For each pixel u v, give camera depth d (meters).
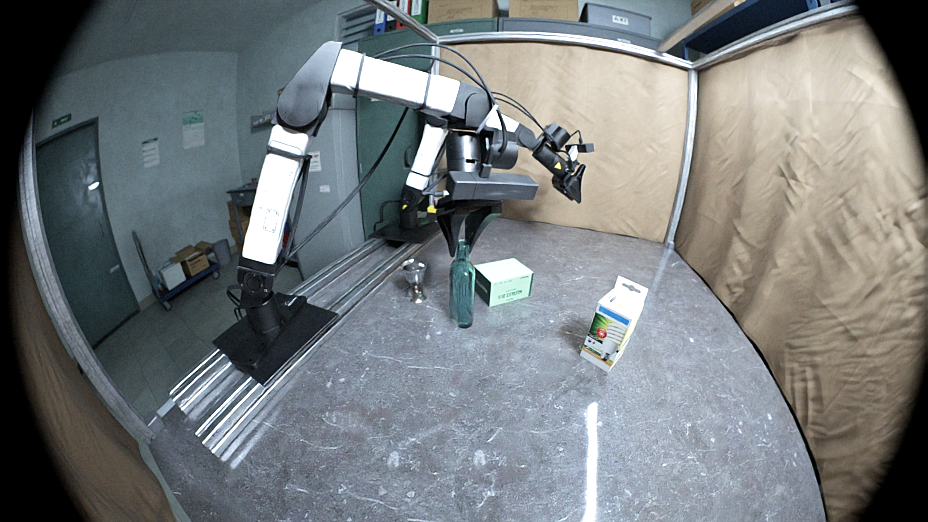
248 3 0.933
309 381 0.353
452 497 0.224
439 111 0.349
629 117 0.843
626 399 0.341
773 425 0.203
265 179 0.280
